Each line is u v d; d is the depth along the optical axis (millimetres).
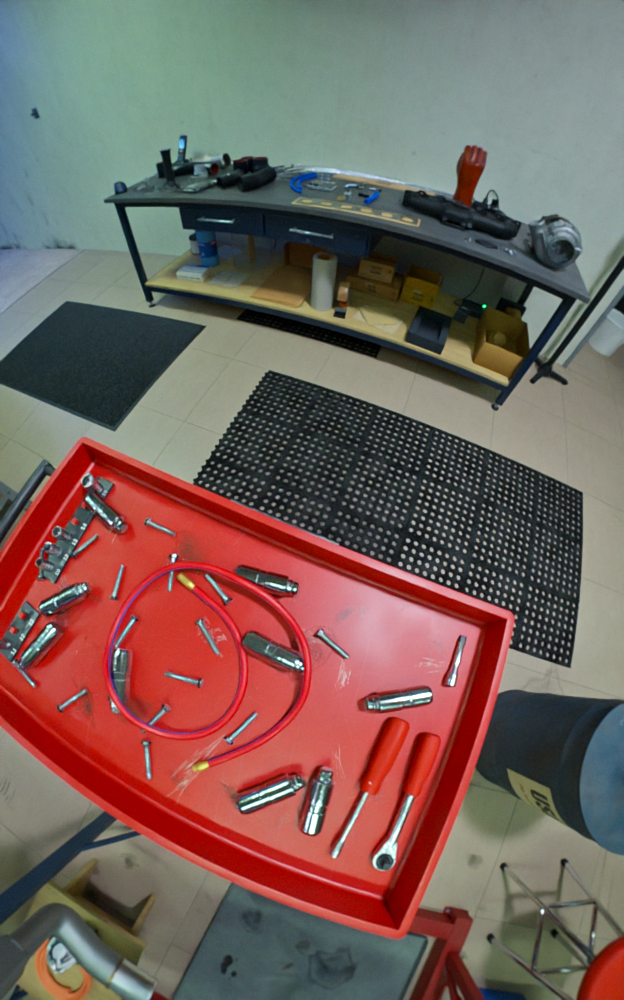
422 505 1402
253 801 317
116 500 531
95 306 2126
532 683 1062
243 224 1349
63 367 1815
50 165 1892
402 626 447
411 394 1708
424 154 1268
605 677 1042
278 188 1304
